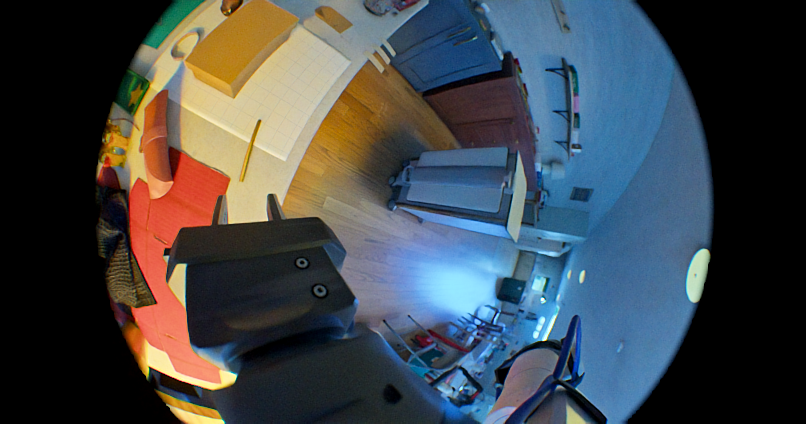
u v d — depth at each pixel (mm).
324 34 221
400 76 1257
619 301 875
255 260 61
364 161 1166
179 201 112
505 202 779
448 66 1006
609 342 661
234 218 189
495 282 4489
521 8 506
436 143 1686
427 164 1075
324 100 265
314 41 214
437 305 2158
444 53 904
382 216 1336
